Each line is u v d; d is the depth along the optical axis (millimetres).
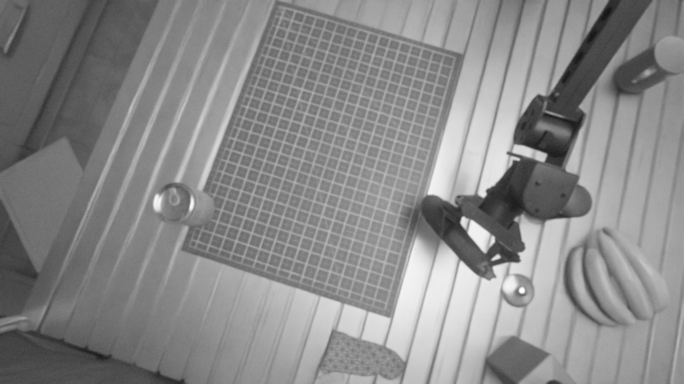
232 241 709
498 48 788
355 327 688
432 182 737
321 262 704
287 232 713
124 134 758
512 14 802
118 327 683
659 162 749
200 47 780
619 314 635
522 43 791
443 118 756
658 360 684
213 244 707
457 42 789
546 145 505
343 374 671
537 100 506
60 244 707
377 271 703
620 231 724
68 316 684
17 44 1306
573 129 493
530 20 801
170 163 737
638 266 635
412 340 690
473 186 736
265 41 781
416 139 748
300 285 696
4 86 1302
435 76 772
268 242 709
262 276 698
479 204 547
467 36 805
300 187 728
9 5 1234
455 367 689
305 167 735
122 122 750
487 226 518
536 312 696
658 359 684
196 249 705
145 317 686
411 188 731
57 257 702
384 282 699
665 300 621
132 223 715
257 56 775
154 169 734
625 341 689
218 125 751
